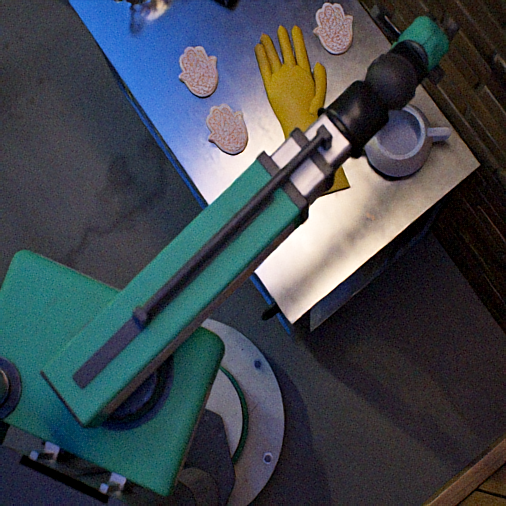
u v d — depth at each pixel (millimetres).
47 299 1542
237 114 1986
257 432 2574
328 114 1413
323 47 2009
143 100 2011
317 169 1400
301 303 1931
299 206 1383
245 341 2611
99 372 1361
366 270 2448
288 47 1995
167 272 1380
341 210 1955
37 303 1541
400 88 1420
